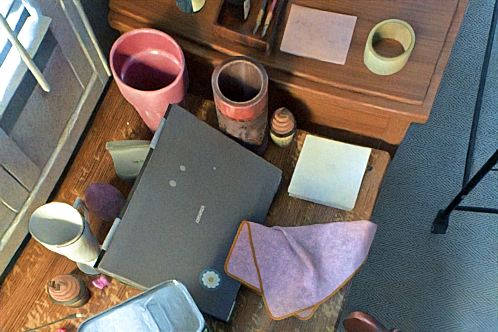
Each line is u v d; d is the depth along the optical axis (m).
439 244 1.560
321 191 0.786
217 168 0.728
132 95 0.719
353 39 0.801
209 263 0.690
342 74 0.781
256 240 0.728
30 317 0.722
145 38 0.757
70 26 0.745
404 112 0.765
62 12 0.725
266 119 0.764
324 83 0.784
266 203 0.754
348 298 1.495
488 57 1.524
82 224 0.631
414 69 0.780
